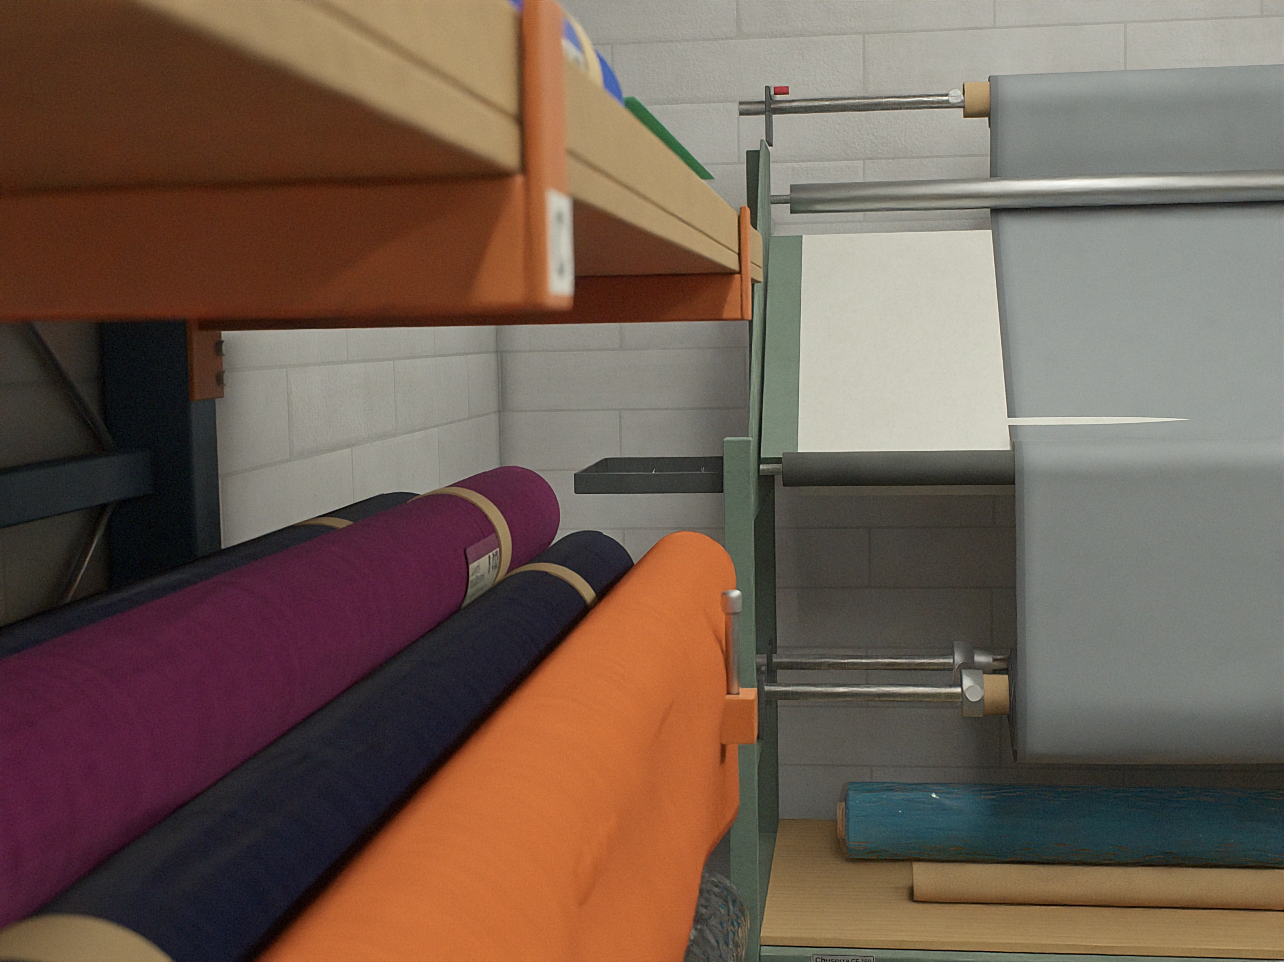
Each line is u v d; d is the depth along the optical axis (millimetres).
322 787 792
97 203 507
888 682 3021
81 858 684
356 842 778
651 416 3034
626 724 987
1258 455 2284
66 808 663
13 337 1308
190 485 1446
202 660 828
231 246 503
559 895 728
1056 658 2325
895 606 3008
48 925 585
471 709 1023
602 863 835
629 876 917
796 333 2585
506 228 492
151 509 1452
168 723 766
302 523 1482
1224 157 2666
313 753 831
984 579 2984
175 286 507
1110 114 2668
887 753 3032
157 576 1175
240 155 428
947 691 2399
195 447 1449
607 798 873
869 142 2944
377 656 1104
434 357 2611
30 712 676
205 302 506
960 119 2921
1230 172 2633
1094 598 2318
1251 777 2954
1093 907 2495
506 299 494
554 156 505
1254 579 2290
